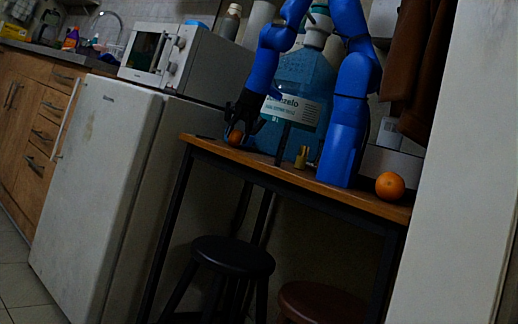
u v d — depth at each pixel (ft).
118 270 3.937
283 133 3.283
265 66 3.668
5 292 4.119
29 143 5.914
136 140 3.986
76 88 4.915
